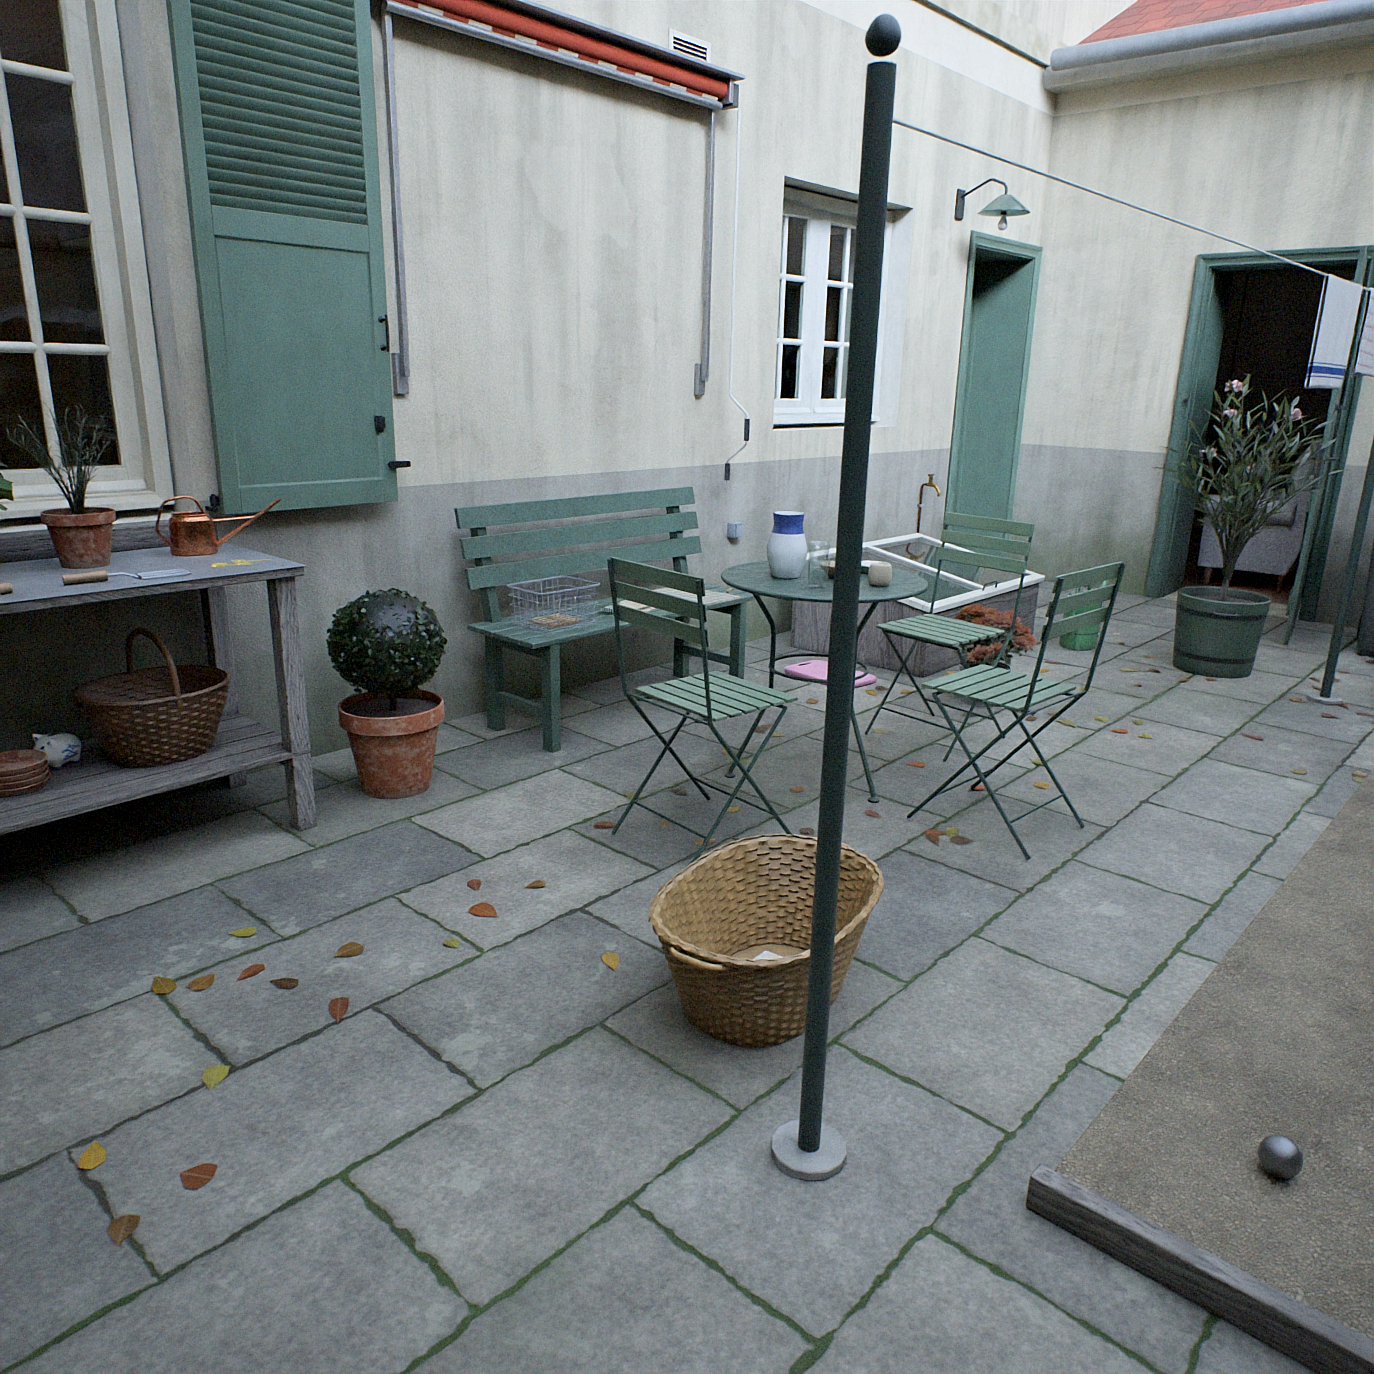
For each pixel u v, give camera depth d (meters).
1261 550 7.161
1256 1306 1.546
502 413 4.066
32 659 3.025
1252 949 2.627
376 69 3.409
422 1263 1.653
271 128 3.117
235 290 3.145
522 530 4.262
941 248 6.135
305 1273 1.630
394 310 3.636
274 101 3.122
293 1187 1.799
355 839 3.124
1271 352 10.518
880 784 3.647
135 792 2.777
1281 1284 1.647
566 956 2.529
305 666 3.672
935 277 6.153
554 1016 2.293
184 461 3.266
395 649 3.226
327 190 3.283
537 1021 2.274
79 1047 2.151
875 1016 2.321
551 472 4.310
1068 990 2.439
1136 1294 1.629
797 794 3.542
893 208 5.871
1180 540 7.022
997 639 4.464
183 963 2.460
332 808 3.338
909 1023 2.299
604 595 4.687
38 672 3.044
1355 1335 1.488
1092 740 4.149
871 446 6.029
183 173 3.049
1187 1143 1.949
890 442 6.170
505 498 4.164
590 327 4.301
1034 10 6.342
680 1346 1.523
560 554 4.441
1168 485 6.758
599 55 3.933
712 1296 1.607
